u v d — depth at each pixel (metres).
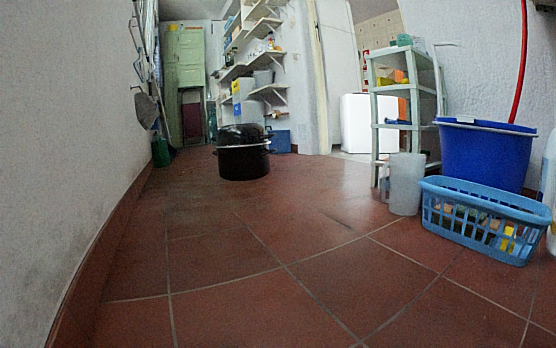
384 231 0.456
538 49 0.183
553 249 0.140
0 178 0.104
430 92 0.563
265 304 0.289
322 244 0.441
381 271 0.325
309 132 1.629
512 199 0.269
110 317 0.237
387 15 2.991
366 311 0.247
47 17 0.139
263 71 1.794
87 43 0.317
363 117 1.511
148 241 0.484
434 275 0.277
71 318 0.163
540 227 0.155
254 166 0.966
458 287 0.230
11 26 0.074
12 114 0.120
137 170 0.988
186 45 3.123
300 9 1.382
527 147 0.278
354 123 1.529
